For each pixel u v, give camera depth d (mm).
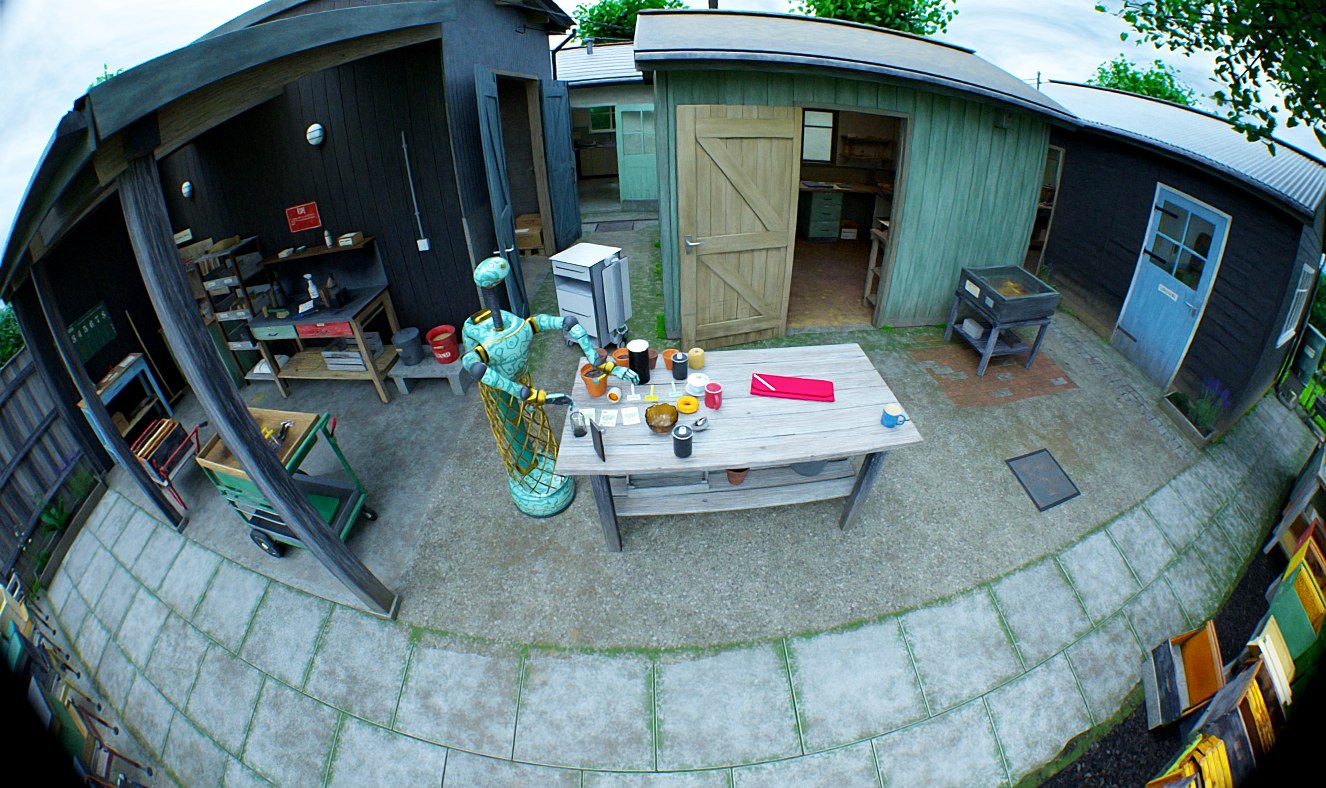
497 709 1261
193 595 1197
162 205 618
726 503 2053
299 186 2714
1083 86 4521
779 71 2591
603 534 2168
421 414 3036
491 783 936
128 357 2147
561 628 1664
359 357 3035
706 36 2811
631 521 2246
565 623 1690
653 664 1516
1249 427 1509
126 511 1413
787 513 2237
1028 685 1015
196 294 3071
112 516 1276
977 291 3146
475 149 3140
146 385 2439
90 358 1599
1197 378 1996
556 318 1861
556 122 5419
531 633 1627
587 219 7670
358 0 2045
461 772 952
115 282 2004
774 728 1200
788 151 3057
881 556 1901
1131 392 2611
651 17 3632
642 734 1213
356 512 1945
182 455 1872
